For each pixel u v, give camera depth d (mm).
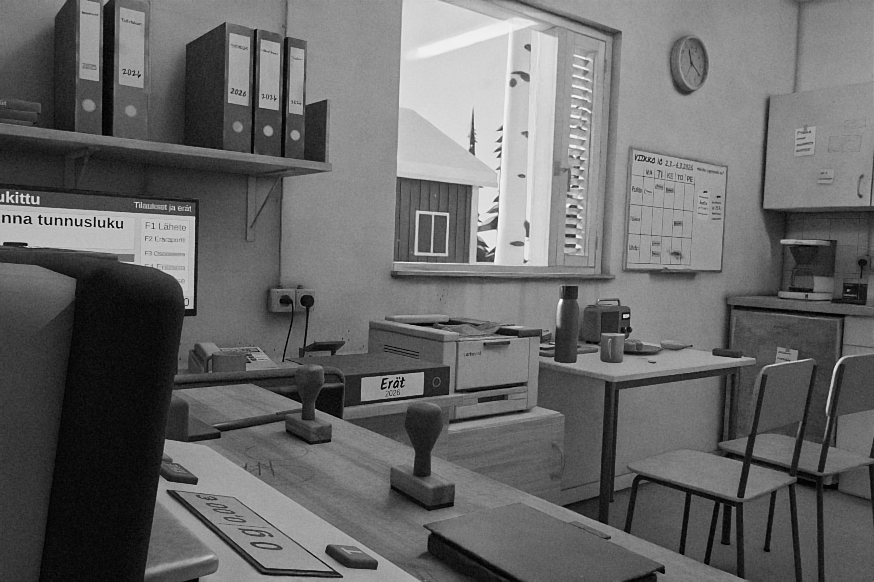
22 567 89
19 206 1612
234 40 1817
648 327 3480
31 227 1630
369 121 2433
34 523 90
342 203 2390
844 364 2171
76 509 91
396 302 2552
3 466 87
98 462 91
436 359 2038
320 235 2347
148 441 95
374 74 2433
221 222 2140
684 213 3580
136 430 94
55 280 96
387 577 336
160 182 2024
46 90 1835
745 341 3794
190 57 1996
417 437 539
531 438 2168
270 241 2240
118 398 92
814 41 4117
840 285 4008
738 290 3968
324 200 2348
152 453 96
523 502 549
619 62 3226
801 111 3859
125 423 93
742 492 1948
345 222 2402
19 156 1808
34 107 1621
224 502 389
